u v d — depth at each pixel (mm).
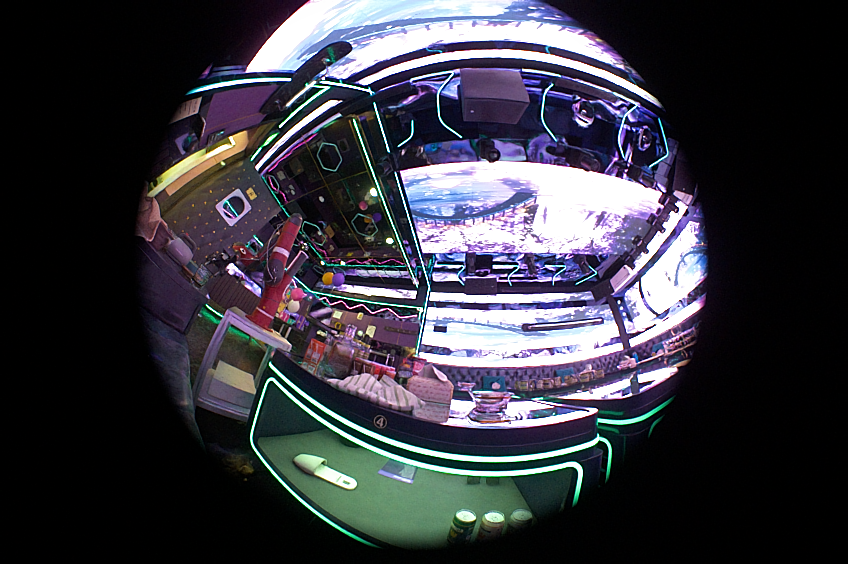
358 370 568
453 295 3884
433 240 2945
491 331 3040
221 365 349
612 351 1637
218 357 583
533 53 401
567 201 1678
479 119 1052
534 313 3002
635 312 1456
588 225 1797
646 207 960
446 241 2900
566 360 2064
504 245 2667
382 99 1145
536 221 2117
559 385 872
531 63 569
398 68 800
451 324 3381
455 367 2598
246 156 1066
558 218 1938
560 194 1649
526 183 1725
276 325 3249
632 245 1578
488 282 2998
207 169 615
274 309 699
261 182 1382
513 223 2273
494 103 784
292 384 332
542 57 412
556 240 2256
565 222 1940
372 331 3621
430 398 509
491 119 1012
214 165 685
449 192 2140
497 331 3002
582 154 1026
